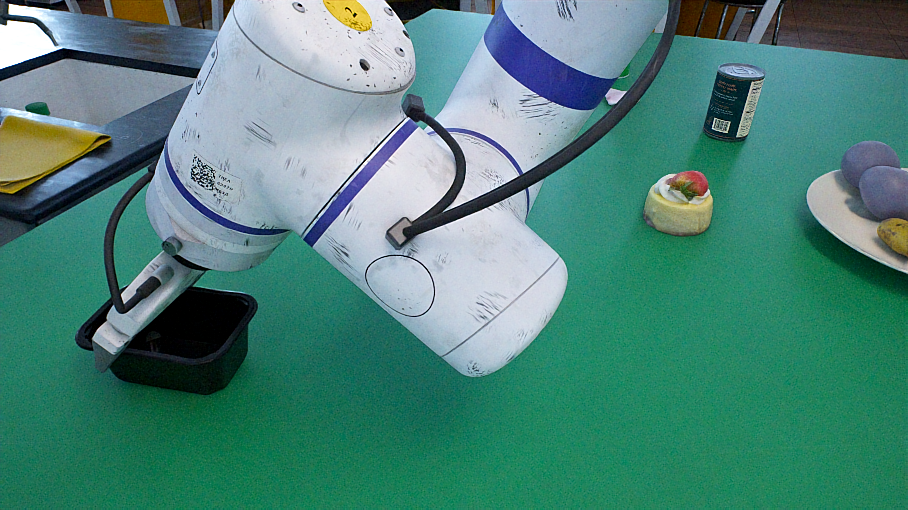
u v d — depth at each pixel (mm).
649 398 541
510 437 506
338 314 631
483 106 441
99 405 532
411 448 497
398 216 348
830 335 607
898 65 1277
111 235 408
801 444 501
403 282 359
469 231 357
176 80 1328
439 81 1192
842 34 4421
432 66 1264
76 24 1564
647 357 582
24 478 473
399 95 342
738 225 771
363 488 467
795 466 484
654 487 468
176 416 523
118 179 992
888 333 610
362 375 562
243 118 332
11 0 5177
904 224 689
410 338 602
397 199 347
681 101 1111
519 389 549
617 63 416
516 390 548
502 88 431
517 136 437
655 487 468
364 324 619
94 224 769
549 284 371
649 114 1061
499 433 509
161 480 472
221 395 542
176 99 1149
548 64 409
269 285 670
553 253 391
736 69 948
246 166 351
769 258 714
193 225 392
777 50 1358
